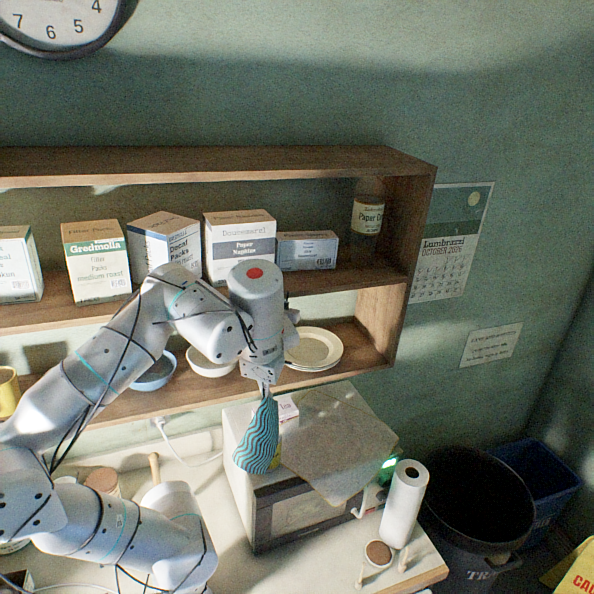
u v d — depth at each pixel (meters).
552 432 2.305
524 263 1.794
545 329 2.078
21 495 0.626
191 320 0.751
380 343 1.439
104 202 1.096
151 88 1.015
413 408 1.993
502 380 2.153
